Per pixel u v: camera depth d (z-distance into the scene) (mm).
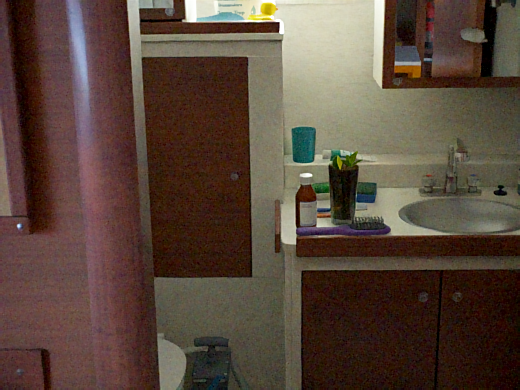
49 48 608
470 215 2248
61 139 628
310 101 2517
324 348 2043
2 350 678
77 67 600
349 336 2031
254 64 2132
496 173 2345
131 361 669
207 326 2354
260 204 2243
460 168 2343
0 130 618
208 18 2236
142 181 647
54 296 667
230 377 2400
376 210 2177
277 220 2048
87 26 591
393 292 1994
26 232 637
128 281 648
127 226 635
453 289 1988
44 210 646
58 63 611
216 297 2327
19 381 685
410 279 1983
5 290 666
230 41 2116
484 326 2015
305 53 2498
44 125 626
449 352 2038
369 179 2359
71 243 653
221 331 2358
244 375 2397
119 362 670
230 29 2097
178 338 2368
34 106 621
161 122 2182
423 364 2049
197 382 2105
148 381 677
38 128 626
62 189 640
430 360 2045
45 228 650
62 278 662
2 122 612
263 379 2400
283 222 2098
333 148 2529
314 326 2026
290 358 2054
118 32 592
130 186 625
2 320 674
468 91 2412
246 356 2379
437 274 1978
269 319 2343
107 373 673
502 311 2002
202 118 2176
